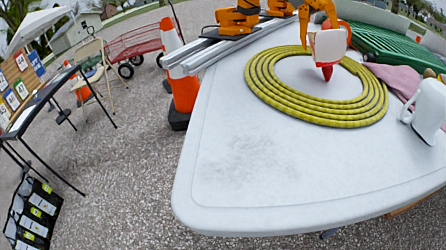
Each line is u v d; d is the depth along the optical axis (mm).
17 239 361
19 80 708
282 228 144
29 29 2136
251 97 284
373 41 353
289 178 179
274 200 164
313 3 225
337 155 187
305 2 233
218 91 307
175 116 1253
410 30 4686
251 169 194
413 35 3830
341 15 551
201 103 289
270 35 504
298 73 322
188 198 179
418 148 158
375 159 170
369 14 497
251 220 153
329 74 276
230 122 250
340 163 178
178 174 200
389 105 230
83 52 1414
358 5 479
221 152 216
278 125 234
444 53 424
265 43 453
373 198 138
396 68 284
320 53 238
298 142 210
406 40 430
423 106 143
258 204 164
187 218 162
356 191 150
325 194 157
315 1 226
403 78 252
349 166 173
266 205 162
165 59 382
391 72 270
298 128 225
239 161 203
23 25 1924
